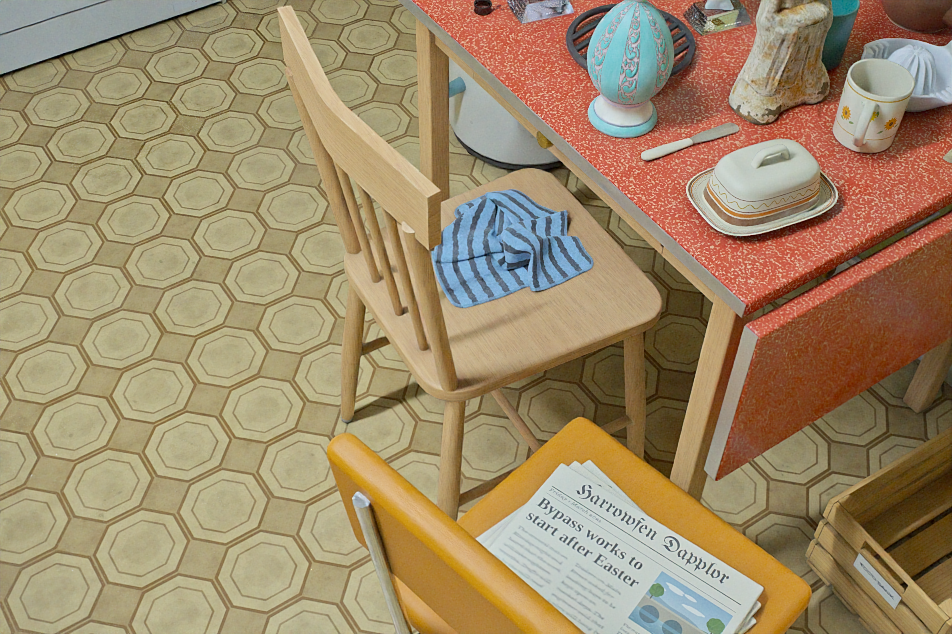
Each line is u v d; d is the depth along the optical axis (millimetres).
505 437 2102
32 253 2389
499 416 2133
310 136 1577
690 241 1377
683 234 1385
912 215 1418
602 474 1482
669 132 1510
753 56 1493
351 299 1846
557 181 1877
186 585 1895
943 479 2043
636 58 1404
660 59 1415
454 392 1594
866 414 2150
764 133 1512
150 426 2104
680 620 1335
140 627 1845
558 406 2150
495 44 1632
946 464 2004
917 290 1508
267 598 1882
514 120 2444
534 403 2154
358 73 2808
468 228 1777
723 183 1372
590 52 1443
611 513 1428
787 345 1378
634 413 1872
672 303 2326
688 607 1346
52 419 2111
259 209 2487
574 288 1721
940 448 1919
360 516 1084
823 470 2066
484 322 1674
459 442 1671
